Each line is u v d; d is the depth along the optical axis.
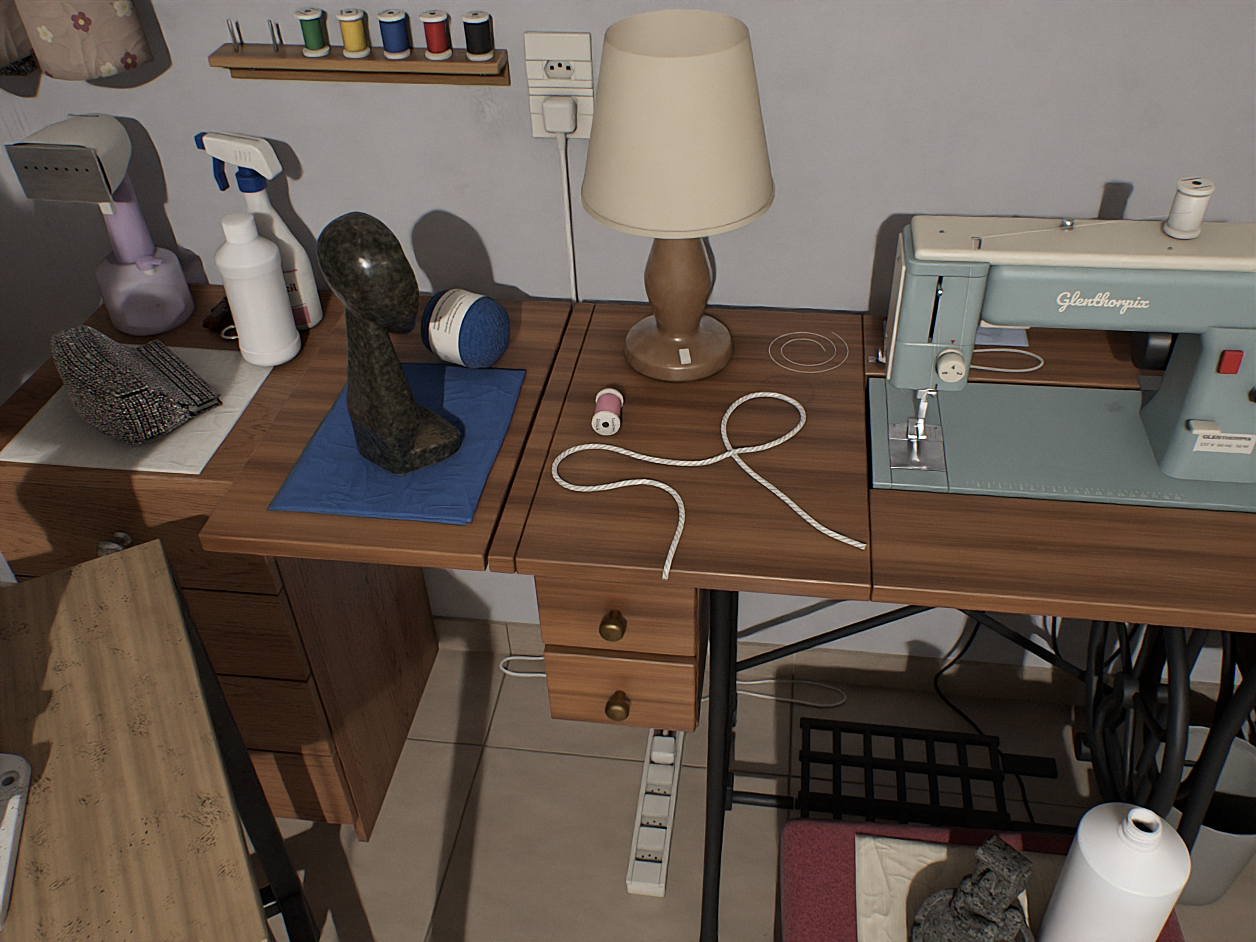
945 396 1.189
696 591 1.046
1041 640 1.743
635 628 1.079
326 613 1.440
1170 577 0.975
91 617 1.014
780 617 1.794
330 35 1.288
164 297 1.401
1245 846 1.429
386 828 1.675
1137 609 0.952
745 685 1.862
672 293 1.184
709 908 1.451
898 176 1.298
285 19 1.284
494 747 1.784
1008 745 1.754
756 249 1.382
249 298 1.286
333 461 1.137
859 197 1.320
